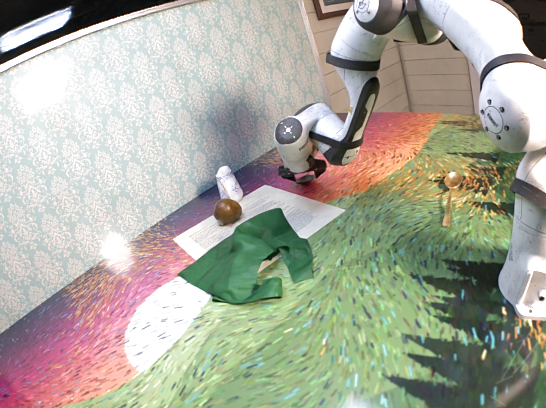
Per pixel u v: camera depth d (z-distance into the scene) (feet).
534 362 1.234
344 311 2.038
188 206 4.153
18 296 2.869
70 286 3.223
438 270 2.067
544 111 1.006
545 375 1.142
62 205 3.180
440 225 2.455
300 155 2.907
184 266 3.000
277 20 4.863
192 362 1.982
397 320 1.840
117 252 3.616
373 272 2.263
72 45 2.973
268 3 4.694
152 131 3.815
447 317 1.723
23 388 1.956
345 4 6.250
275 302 2.291
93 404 1.775
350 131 2.625
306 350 1.856
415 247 2.340
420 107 8.401
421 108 8.395
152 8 3.458
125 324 2.468
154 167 3.898
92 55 3.156
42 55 2.766
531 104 1.010
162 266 3.100
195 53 4.034
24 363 2.230
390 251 2.394
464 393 1.284
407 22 1.729
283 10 4.915
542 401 1.040
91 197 3.405
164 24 3.670
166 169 4.010
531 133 1.045
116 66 3.374
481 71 1.316
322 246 2.698
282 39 4.986
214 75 4.278
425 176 3.156
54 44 2.784
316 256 2.610
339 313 2.036
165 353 2.101
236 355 1.957
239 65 4.522
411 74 8.089
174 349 2.118
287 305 2.233
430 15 1.582
